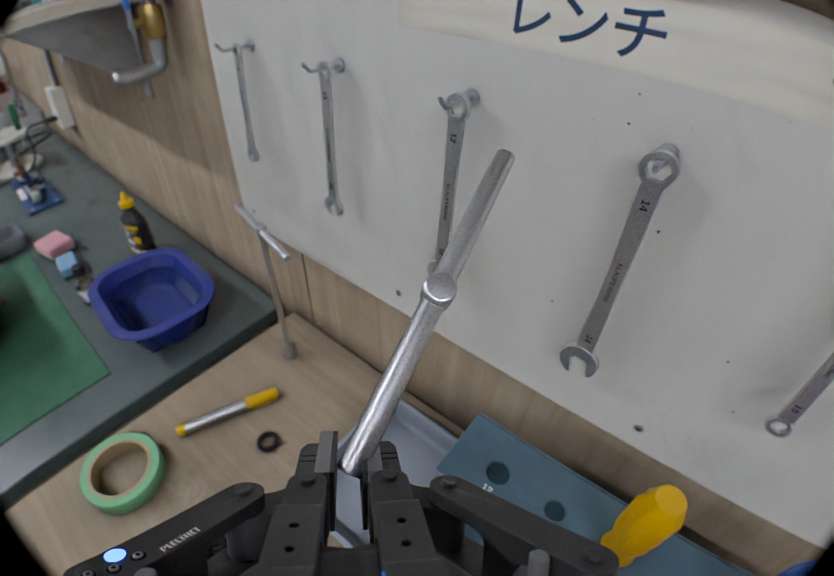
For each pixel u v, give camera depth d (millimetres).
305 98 445
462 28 301
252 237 725
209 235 852
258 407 601
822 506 291
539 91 290
